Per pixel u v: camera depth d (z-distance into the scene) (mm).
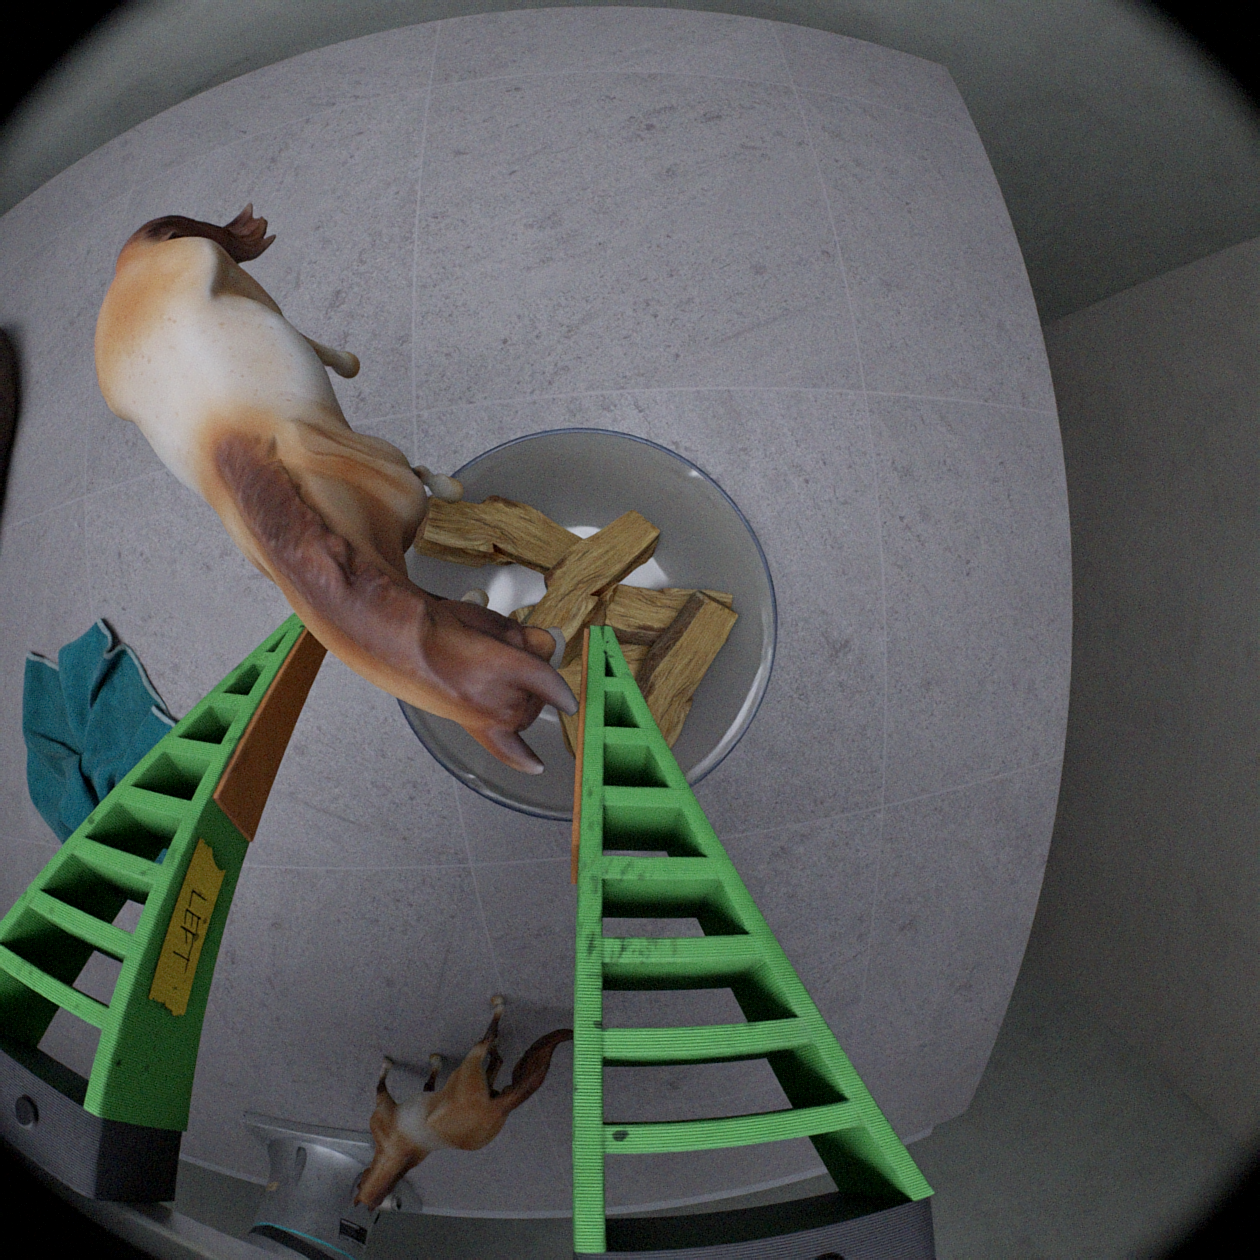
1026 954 1222
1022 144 452
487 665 83
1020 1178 554
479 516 295
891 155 341
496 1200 428
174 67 225
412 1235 572
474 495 306
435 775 363
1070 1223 399
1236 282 473
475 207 318
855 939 418
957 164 347
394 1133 277
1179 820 776
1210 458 665
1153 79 224
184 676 333
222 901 64
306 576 77
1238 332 513
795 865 401
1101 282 761
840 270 351
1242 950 533
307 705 347
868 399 365
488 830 371
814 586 376
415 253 318
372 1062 387
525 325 334
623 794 76
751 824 392
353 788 358
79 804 295
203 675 335
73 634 314
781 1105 441
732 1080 427
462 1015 388
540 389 341
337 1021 378
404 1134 274
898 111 335
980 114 421
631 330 342
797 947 412
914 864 415
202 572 327
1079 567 1092
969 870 425
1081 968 993
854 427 366
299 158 290
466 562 298
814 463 366
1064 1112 664
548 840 377
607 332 341
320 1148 369
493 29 289
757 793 390
